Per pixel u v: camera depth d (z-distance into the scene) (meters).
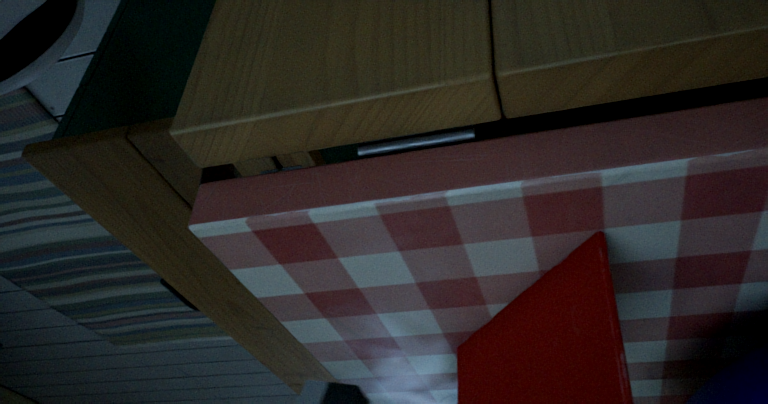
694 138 0.272
